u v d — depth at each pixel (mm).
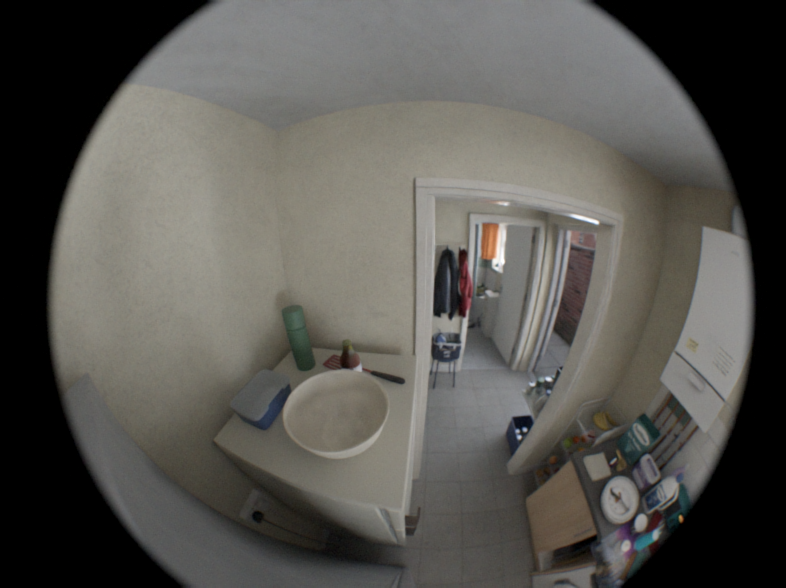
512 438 1514
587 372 817
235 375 516
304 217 706
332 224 707
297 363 664
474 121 508
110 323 116
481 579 448
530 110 427
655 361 541
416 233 673
